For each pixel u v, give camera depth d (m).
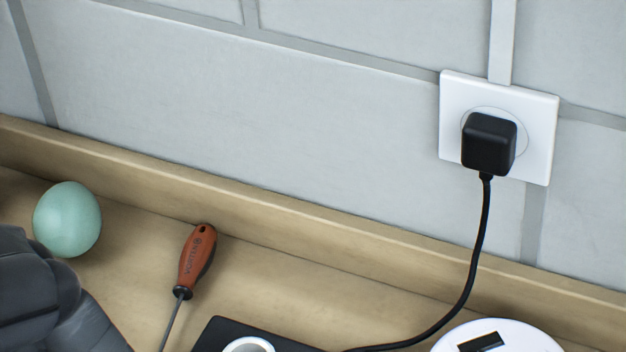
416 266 0.953
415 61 0.824
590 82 0.771
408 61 0.827
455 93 0.813
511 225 0.902
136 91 0.982
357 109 0.884
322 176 0.957
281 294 0.988
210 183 1.001
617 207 0.841
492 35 0.767
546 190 0.860
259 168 0.985
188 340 0.961
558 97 0.785
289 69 0.885
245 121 0.950
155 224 1.053
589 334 0.920
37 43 0.993
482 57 0.796
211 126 0.973
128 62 0.960
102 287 1.006
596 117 0.793
